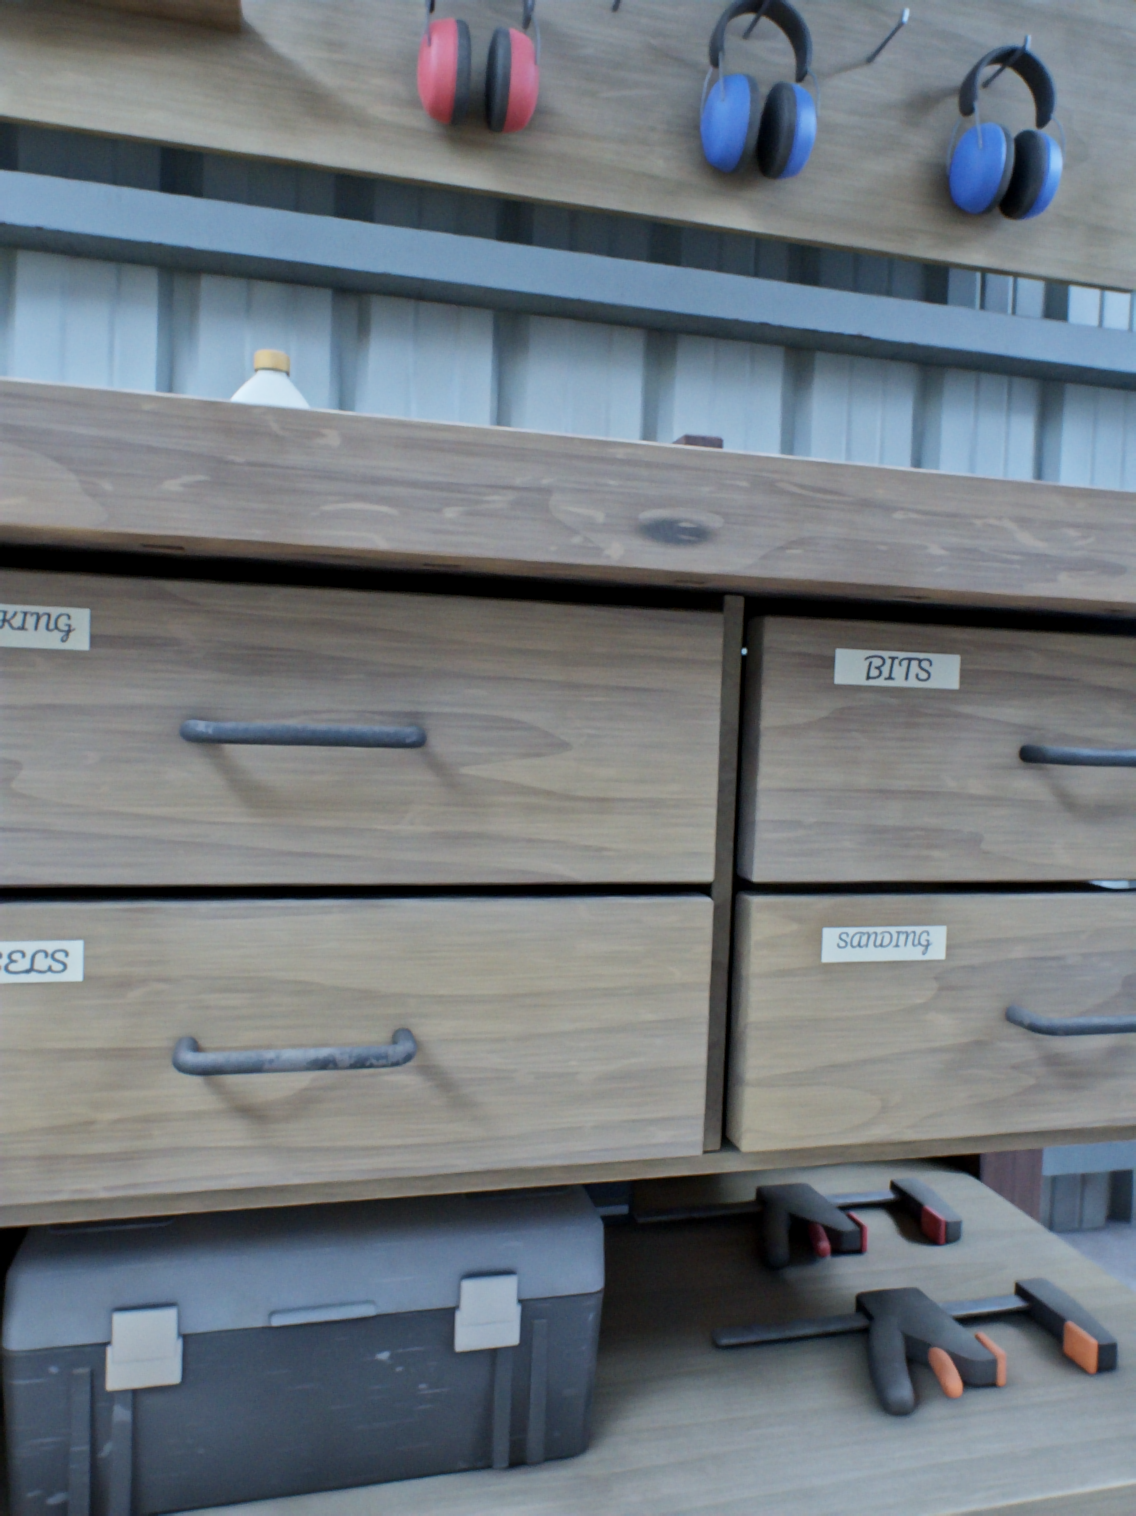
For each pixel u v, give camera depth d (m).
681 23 1.249
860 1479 0.775
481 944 0.647
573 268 1.261
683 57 1.251
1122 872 0.757
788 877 0.694
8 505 0.519
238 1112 0.617
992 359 1.421
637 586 0.685
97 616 0.587
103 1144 0.600
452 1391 0.758
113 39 1.104
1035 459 1.534
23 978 0.586
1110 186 1.398
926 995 0.723
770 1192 1.181
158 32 1.114
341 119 1.162
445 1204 0.787
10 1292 0.686
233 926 0.612
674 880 0.676
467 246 1.230
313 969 0.624
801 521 0.620
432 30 1.108
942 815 0.720
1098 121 1.389
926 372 1.482
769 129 1.228
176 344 1.249
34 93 1.088
